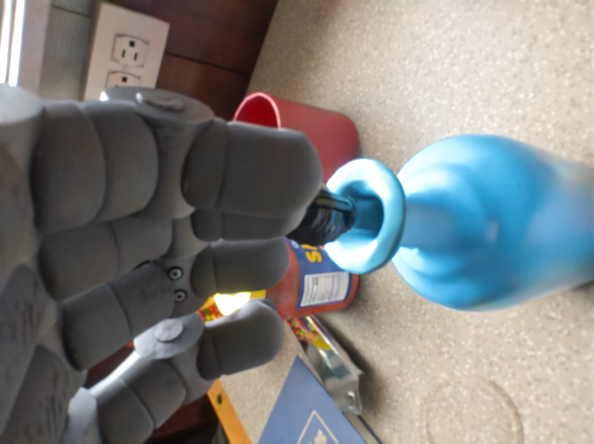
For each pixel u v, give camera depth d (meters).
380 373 0.401
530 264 0.180
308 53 0.485
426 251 0.190
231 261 0.100
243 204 0.064
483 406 0.326
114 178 0.051
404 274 0.220
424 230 0.175
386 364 0.396
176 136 0.056
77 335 0.082
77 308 0.083
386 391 0.396
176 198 0.061
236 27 0.544
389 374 0.393
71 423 0.087
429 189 0.192
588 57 0.277
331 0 0.458
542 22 0.299
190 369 0.104
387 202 0.155
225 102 0.598
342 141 0.411
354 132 0.425
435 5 0.363
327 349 0.422
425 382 0.365
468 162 0.192
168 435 1.041
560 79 0.290
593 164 0.274
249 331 0.107
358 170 0.166
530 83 0.304
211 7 0.514
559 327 0.288
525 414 0.303
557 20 0.292
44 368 0.072
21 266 0.059
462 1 0.344
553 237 0.180
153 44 0.473
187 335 0.105
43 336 0.076
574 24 0.284
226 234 0.086
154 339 0.105
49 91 0.476
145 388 0.096
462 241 0.183
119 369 0.102
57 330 0.079
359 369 0.404
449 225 0.182
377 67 0.409
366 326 0.415
